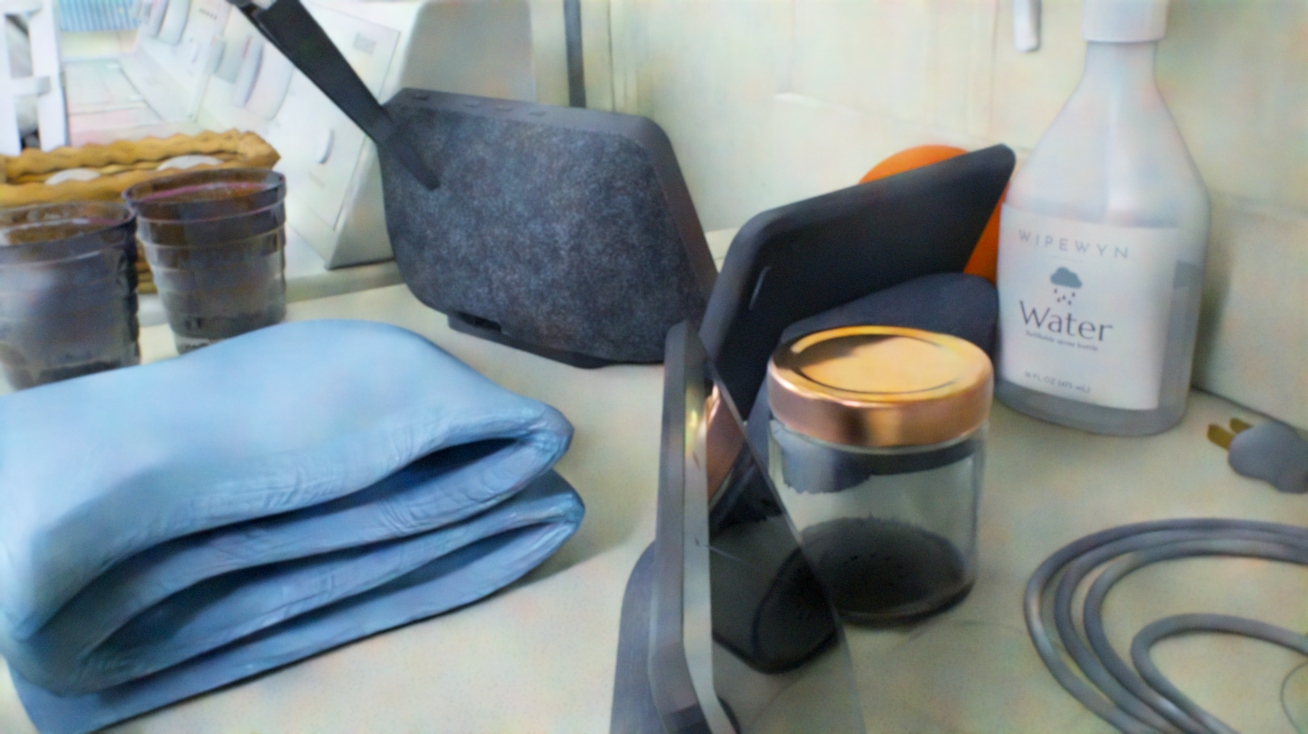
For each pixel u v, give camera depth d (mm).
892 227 511
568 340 611
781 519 357
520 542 439
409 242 660
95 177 741
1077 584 426
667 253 591
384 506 412
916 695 375
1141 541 446
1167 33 574
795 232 461
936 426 379
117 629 382
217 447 473
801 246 469
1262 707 364
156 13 1600
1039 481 502
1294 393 534
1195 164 574
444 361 537
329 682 393
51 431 490
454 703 380
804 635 311
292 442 479
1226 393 566
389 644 411
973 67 697
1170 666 384
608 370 634
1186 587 425
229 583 399
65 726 369
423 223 646
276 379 540
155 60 1765
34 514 430
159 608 390
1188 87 569
